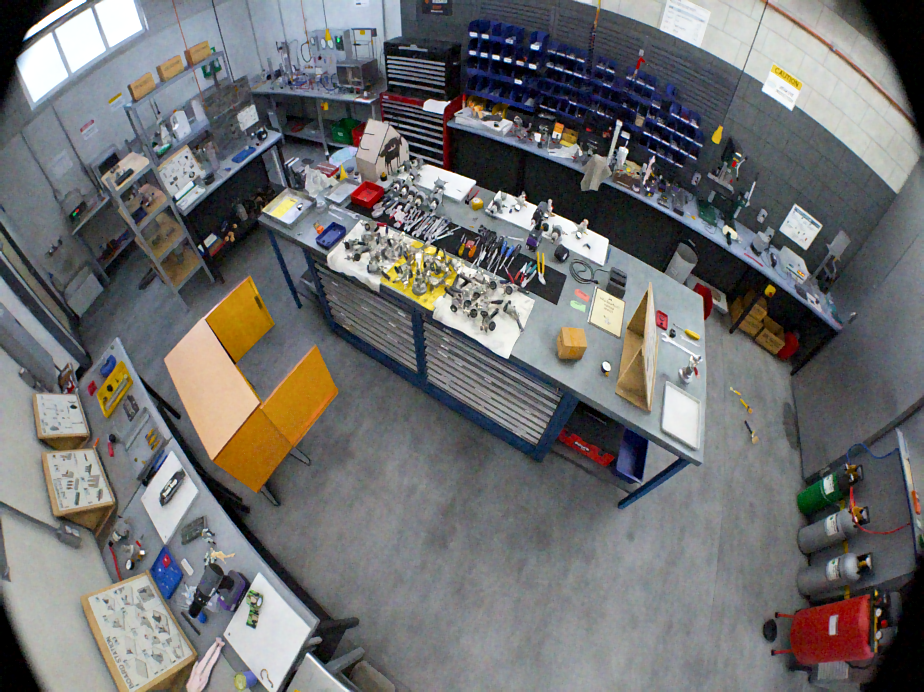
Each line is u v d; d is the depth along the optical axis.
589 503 2.114
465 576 1.881
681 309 1.827
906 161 1.117
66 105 2.085
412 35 3.353
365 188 2.354
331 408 2.449
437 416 2.446
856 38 1.021
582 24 2.446
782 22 1.416
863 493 1.342
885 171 1.328
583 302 1.816
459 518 2.070
